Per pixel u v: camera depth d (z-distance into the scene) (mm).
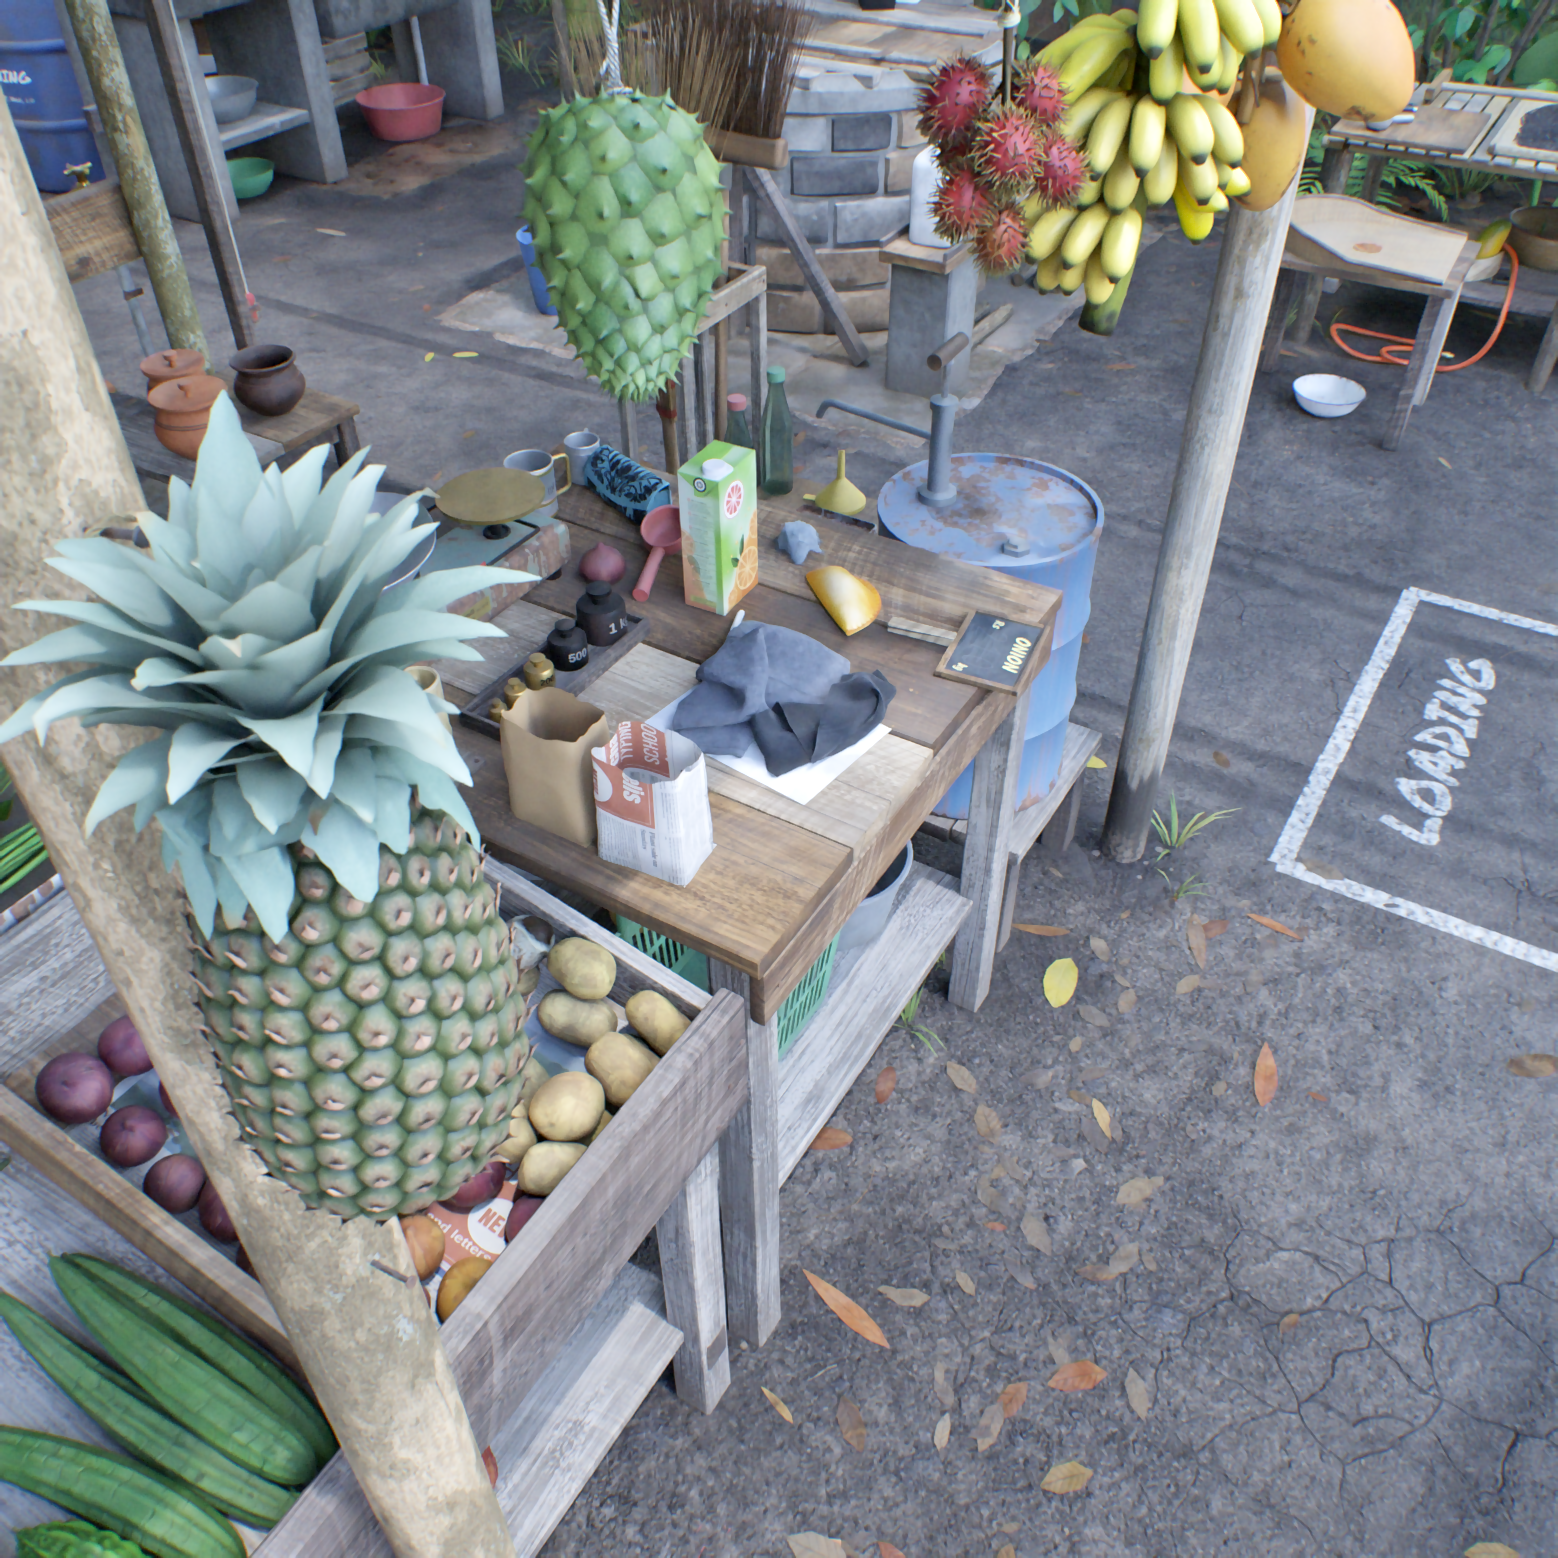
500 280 4823
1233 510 3582
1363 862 2598
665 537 1921
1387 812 2702
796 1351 1892
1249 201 1670
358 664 444
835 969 2070
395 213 5351
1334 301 4604
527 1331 1161
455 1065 518
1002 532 2075
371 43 7167
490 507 1743
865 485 3702
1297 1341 1895
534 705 1471
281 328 4530
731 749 1565
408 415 4044
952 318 3922
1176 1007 2340
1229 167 1288
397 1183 540
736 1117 1561
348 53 6573
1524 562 3378
